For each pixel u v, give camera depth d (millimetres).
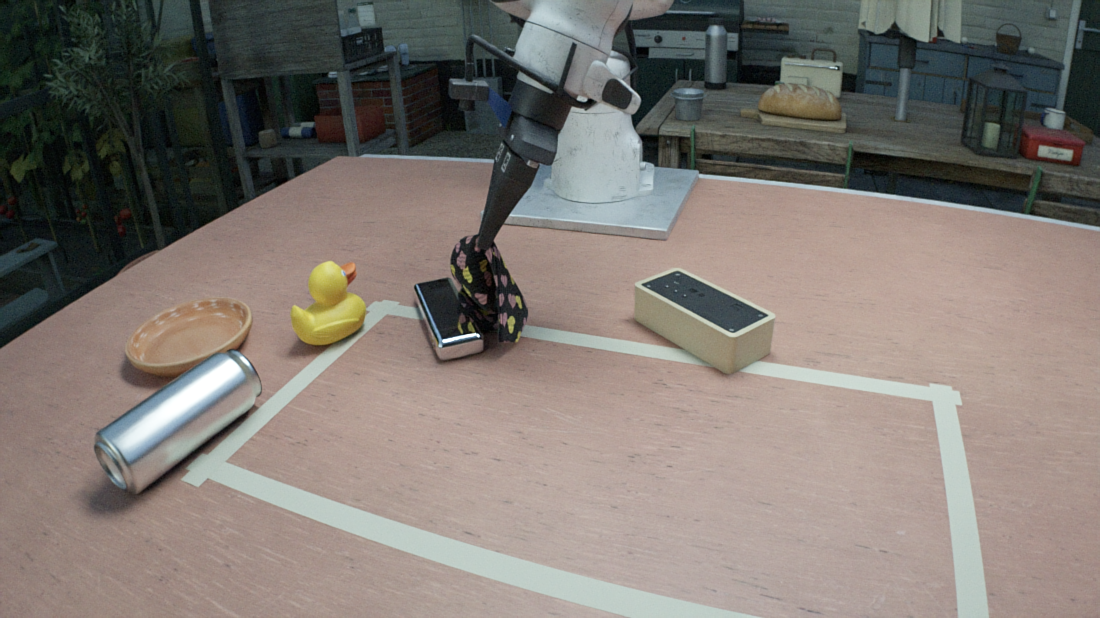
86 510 516
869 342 697
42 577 445
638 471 549
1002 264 849
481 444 590
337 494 539
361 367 708
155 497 535
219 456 584
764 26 3510
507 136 647
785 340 711
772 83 4186
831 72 2309
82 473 560
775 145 1623
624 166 1048
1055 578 397
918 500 489
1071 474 485
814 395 622
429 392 663
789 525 483
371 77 4576
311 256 979
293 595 447
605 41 606
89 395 677
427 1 4695
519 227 1030
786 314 760
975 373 630
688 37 3636
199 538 494
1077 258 859
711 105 2233
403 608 438
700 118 2065
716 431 587
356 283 889
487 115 4898
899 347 684
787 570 446
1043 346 662
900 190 3593
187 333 772
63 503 523
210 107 2793
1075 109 3520
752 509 501
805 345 700
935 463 523
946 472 511
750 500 510
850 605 412
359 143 2979
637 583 448
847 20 3817
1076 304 739
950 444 541
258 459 580
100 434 510
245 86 3222
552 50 594
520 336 748
